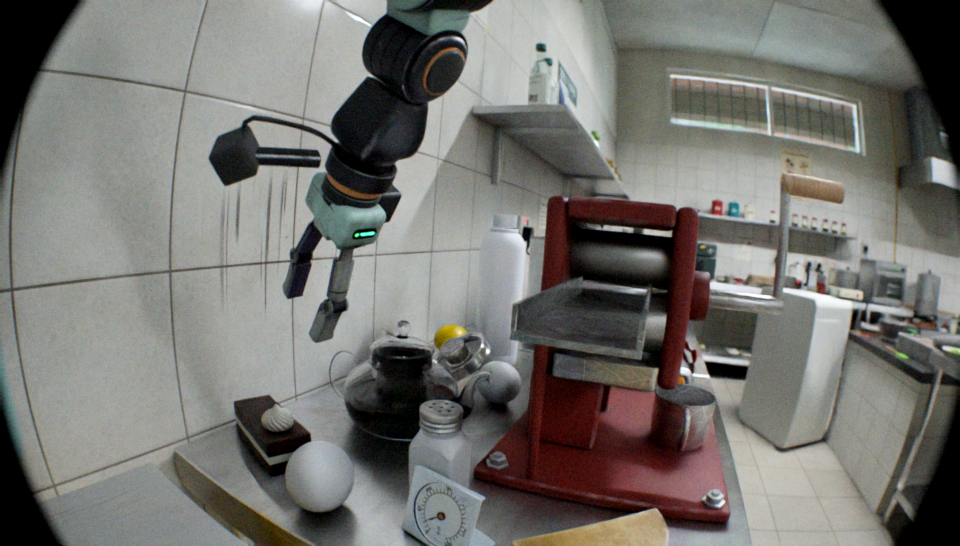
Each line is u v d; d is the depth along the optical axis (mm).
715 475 408
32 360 232
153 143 344
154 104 333
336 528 326
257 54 446
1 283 197
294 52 502
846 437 1691
